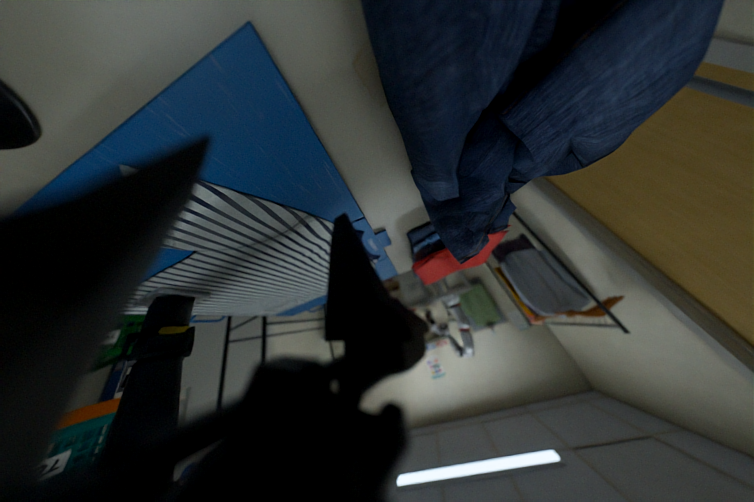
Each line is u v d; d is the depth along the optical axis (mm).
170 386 232
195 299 359
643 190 1035
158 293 301
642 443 1257
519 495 1182
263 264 339
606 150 168
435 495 1365
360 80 150
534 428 1682
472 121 172
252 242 273
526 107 140
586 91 119
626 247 1205
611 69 108
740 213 785
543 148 156
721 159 777
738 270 845
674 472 1045
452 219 242
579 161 191
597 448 1323
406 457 1856
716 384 1021
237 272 337
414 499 1388
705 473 997
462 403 2247
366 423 55
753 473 935
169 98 122
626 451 1239
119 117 129
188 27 105
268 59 119
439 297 1902
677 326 1081
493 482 1322
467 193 227
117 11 95
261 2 105
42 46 97
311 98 151
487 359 2332
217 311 481
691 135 821
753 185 734
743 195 762
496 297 2568
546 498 1119
